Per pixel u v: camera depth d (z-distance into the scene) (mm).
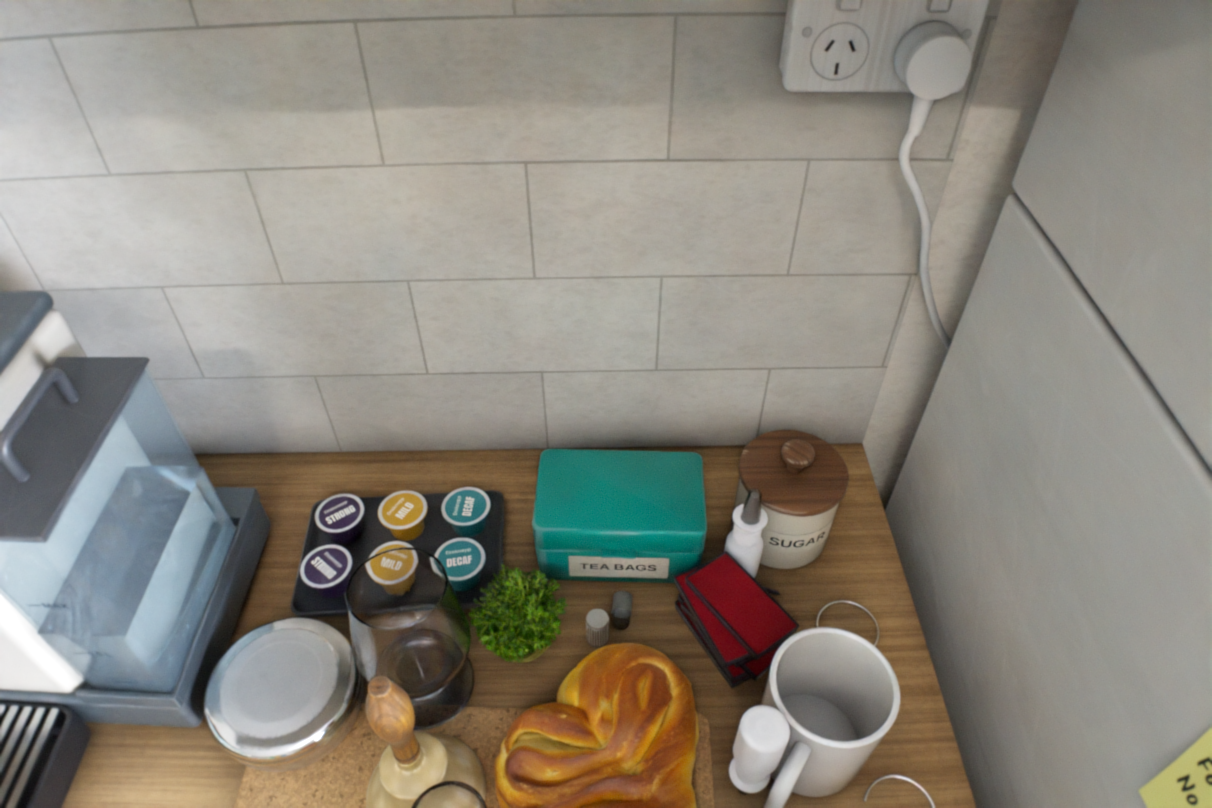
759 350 692
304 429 753
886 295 652
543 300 650
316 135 545
